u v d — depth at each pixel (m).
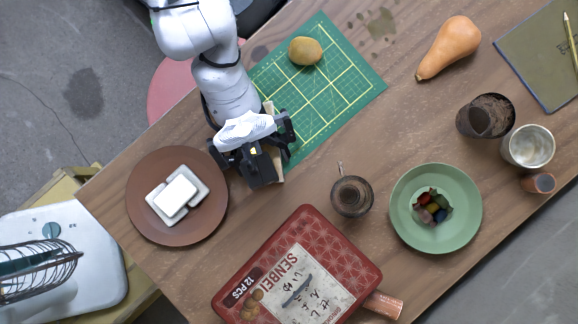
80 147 1.649
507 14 1.094
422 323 1.122
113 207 1.084
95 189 1.086
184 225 1.073
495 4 1.094
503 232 1.081
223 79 0.860
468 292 1.081
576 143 1.086
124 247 1.082
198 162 1.074
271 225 1.082
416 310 1.077
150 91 1.261
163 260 1.081
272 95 1.087
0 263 1.358
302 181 1.085
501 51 1.080
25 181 1.647
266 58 1.090
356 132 1.088
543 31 1.080
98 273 1.354
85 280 1.354
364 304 1.048
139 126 1.651
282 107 1.087
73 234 1.357
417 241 1.055
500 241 1.082
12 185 1.646
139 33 1.659
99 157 1.648
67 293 1.318
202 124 1.089
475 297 1.040
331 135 1.088
